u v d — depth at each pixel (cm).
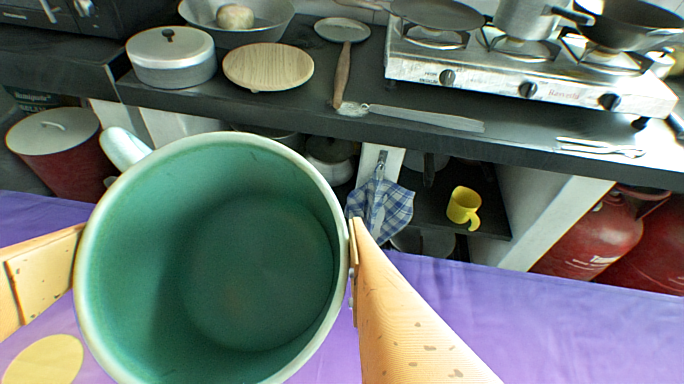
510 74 81.2
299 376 37.7
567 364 41.1
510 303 46.0
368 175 94.8
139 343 11.8
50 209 50.1
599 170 78.9
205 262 18.1
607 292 48.5
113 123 103.5
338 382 37.6
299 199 17.2
